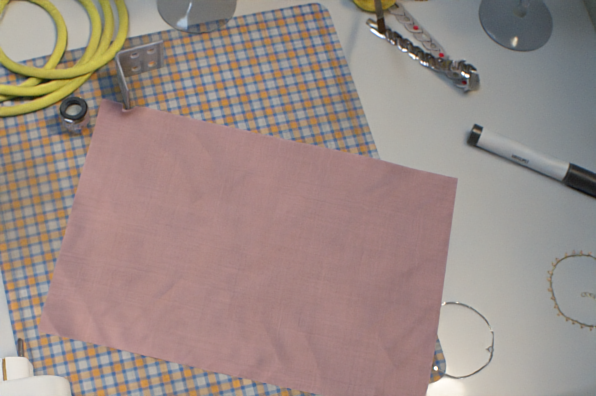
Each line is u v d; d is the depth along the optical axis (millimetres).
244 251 774
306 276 771
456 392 754
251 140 800
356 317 763
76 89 808
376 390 749
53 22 827
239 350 753
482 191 800
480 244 787
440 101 820
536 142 814
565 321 773
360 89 820
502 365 761
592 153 814
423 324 762
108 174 787
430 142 809
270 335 757
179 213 781
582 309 776
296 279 770
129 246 772
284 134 803
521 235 791
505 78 829
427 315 764
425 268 776
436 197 795
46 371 745
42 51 819
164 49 821
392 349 758
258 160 795
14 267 765
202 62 819
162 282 765
